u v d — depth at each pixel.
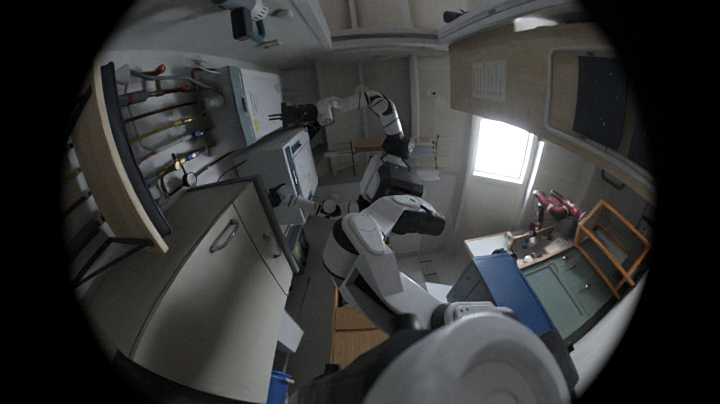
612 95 0.198
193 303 0.310
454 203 2.794
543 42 0.431
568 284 0.948
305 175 1.499
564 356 0.127
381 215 0.658
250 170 1.141
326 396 0.154
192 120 0.726
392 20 1.819
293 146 1.246
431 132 2.445
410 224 0.765
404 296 0.395
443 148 2.472
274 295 0.724
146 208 0.262
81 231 0.153
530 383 0.069
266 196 0.750
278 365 1.068
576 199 1.625
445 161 2.551
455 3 1.337
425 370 0.070
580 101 0.358
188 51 0.571
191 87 0.604
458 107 1.465
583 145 0.400
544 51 0.453
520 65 0.646
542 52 0.468
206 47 0.634
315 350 1.198
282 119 0.769
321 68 2.182
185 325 0.262
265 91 1.079
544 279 1.104
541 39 0.433
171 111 0.575
